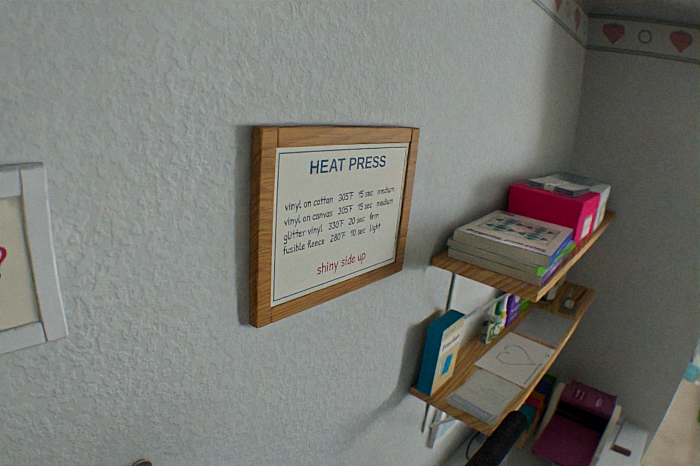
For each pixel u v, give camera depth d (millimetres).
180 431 449
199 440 474
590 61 1343
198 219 411
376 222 609
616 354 1415
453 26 665
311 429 643
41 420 318
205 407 470
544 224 860
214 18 366
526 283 684
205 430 478
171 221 389
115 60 311
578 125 1419
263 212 447
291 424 602
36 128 277
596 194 973
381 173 588
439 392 850
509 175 997
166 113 358
